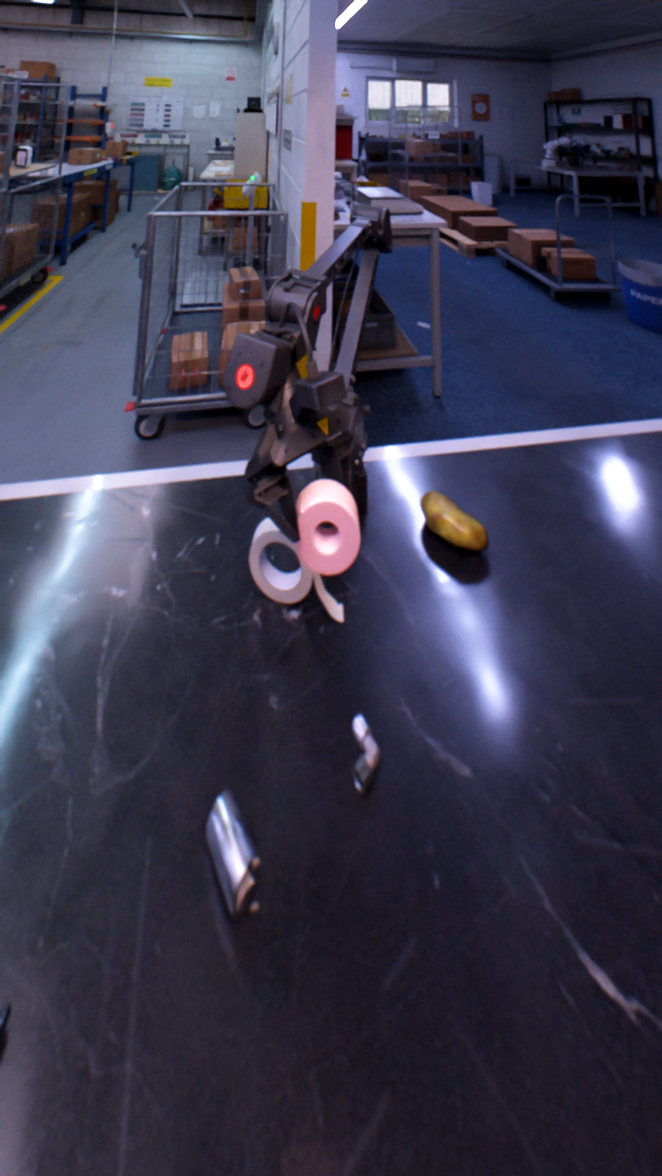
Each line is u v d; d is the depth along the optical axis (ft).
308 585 1.667
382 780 1.235
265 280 9.750
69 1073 0.848
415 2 15.737
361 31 21.195
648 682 1.470
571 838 1.144
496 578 1.792
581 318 8.271
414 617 1.643
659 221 17.009
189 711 1.367
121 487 2.178
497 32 20.551
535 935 1.006
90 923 1.005
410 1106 0.828
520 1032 0.898
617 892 1.065
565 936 1.006
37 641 1.537
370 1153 0.789
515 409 5.585
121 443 4.827
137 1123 0.808
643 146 19.755
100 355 6.561
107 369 6.209
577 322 8.098
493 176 22.717
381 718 1.363
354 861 1.099
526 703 1.408
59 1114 0.813
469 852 1.118
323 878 1.073
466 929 1.011
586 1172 0.779
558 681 1.466
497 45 23.991
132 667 1.472
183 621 1.609
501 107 25.046
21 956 0.964
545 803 1.202
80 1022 0.896
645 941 1.002
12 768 1.239
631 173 17.817
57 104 20.783
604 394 5.948
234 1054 0.869
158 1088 0.837
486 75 25.176
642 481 2.303
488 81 25.146
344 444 1.481
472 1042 0.887
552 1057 0.875
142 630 1.578
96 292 8.849
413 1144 0.797
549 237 10.269
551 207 19.272
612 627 1.628
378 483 2.244
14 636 1.549
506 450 2.495
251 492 1.253
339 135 6.506
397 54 24.134
